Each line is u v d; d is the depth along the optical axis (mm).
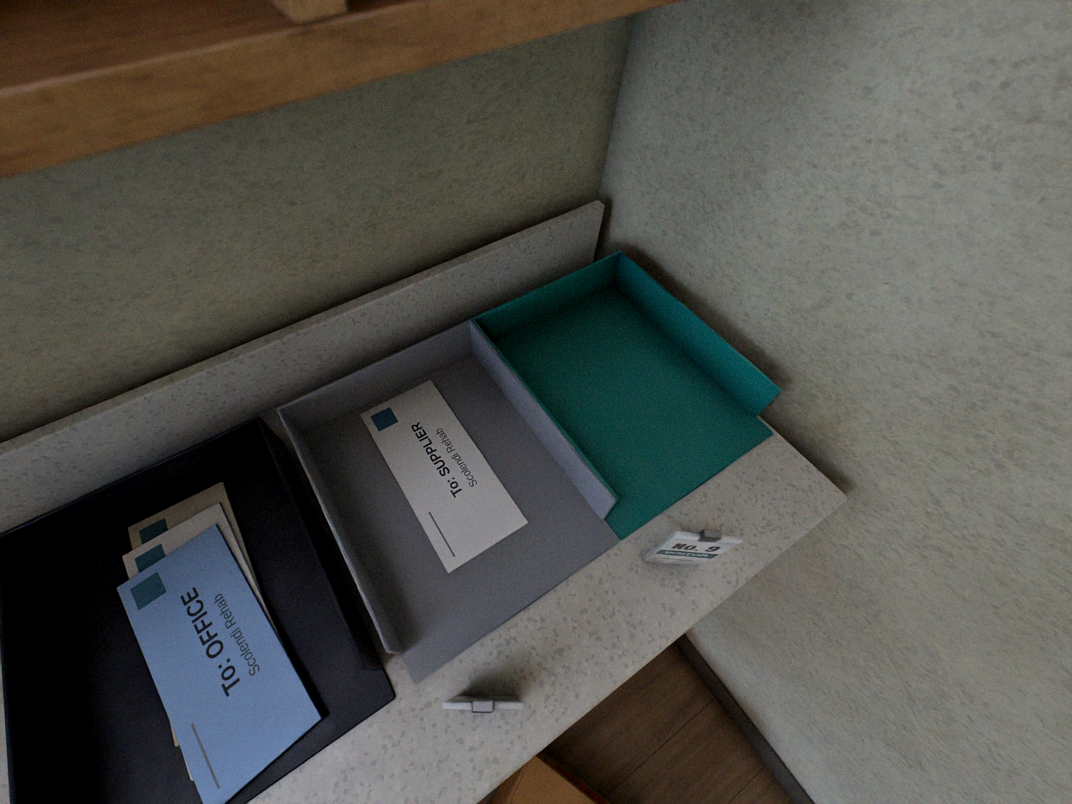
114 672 409
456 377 585
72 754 371
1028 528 393
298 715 384
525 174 556
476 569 460
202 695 391
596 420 554
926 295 376
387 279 560
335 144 411
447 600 444
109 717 392
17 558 419
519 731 393
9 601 390
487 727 395
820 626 693
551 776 882
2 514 461
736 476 521
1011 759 518
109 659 415
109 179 342
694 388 580
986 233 327
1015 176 302
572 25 182
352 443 534
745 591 827
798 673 806
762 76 403
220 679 397
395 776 376
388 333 574
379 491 503
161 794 366
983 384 372
